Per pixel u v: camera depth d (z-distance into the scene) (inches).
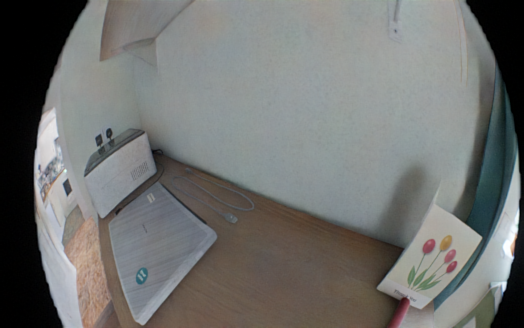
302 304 7.94
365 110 8.35
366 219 11.72
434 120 5.76
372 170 9.81
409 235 9.96
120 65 16.46
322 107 9.72
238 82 11.72
